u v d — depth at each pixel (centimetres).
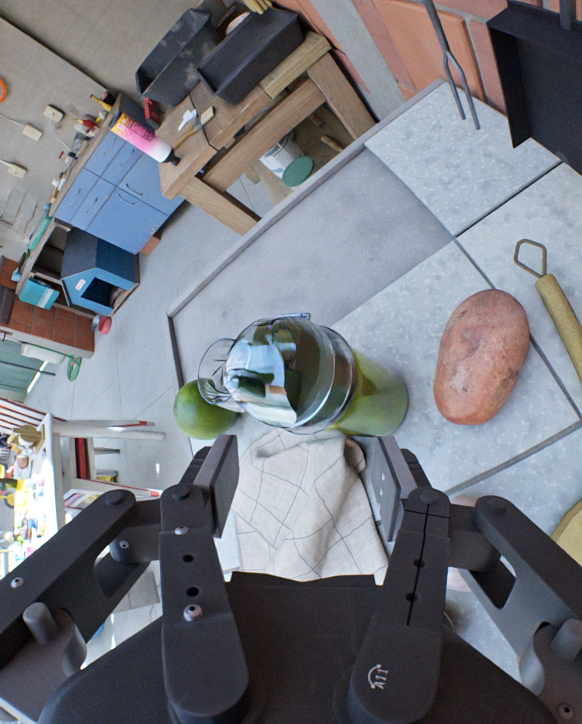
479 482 24.6
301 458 32.6
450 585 19.5
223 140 78.5
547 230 25.3
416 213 35.1
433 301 30.7
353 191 41.2
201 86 96.3
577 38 10.8
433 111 35.1
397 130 37.7
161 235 266.3
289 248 45.4
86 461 165.6
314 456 30.6
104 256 247.3
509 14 13.2
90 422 174.9
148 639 5.0
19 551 142.4
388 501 10.5
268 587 6.4
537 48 14.0
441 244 32.6
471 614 21.8
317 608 5.8
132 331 253.8
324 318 39.3
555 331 23.6
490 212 29.1
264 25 74.9
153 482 195.1
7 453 434.0
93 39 157.7
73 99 178.6
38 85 166.6
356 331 35.0
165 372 212.2
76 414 290.1
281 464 33.6
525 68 16.2
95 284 283.5
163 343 221.7
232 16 106.4
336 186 43.1
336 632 5.3
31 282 238.2
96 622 6.9
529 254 26.0
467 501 21.5
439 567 6.0
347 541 29.5
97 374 277.6
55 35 147.5
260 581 6.6
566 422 21.7
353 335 35.1
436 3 24.8
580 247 23.3
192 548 6.7
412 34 33.8
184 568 6.1
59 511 127.1
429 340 30.2
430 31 30.0
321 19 56.8
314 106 79.4
